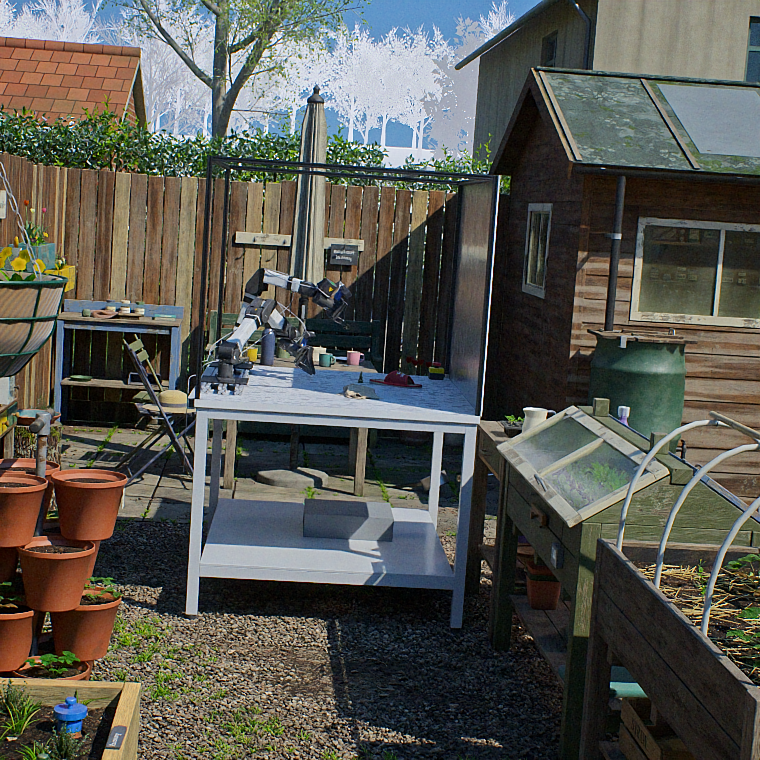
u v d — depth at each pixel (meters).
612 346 7.881
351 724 4.807
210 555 5.979
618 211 8.004
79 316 10.287
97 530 3.812
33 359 9.467
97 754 3.184
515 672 5.465
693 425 4.045
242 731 4.661
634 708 4.054
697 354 8.415
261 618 5.960
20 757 3.141
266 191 10.658
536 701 5.150
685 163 8.140
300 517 6.823
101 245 10.615
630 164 8.049
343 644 5.671
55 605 3.710
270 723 4.757
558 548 4.588
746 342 8.426
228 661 5.379
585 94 9.032
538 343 9.365
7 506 3.653
